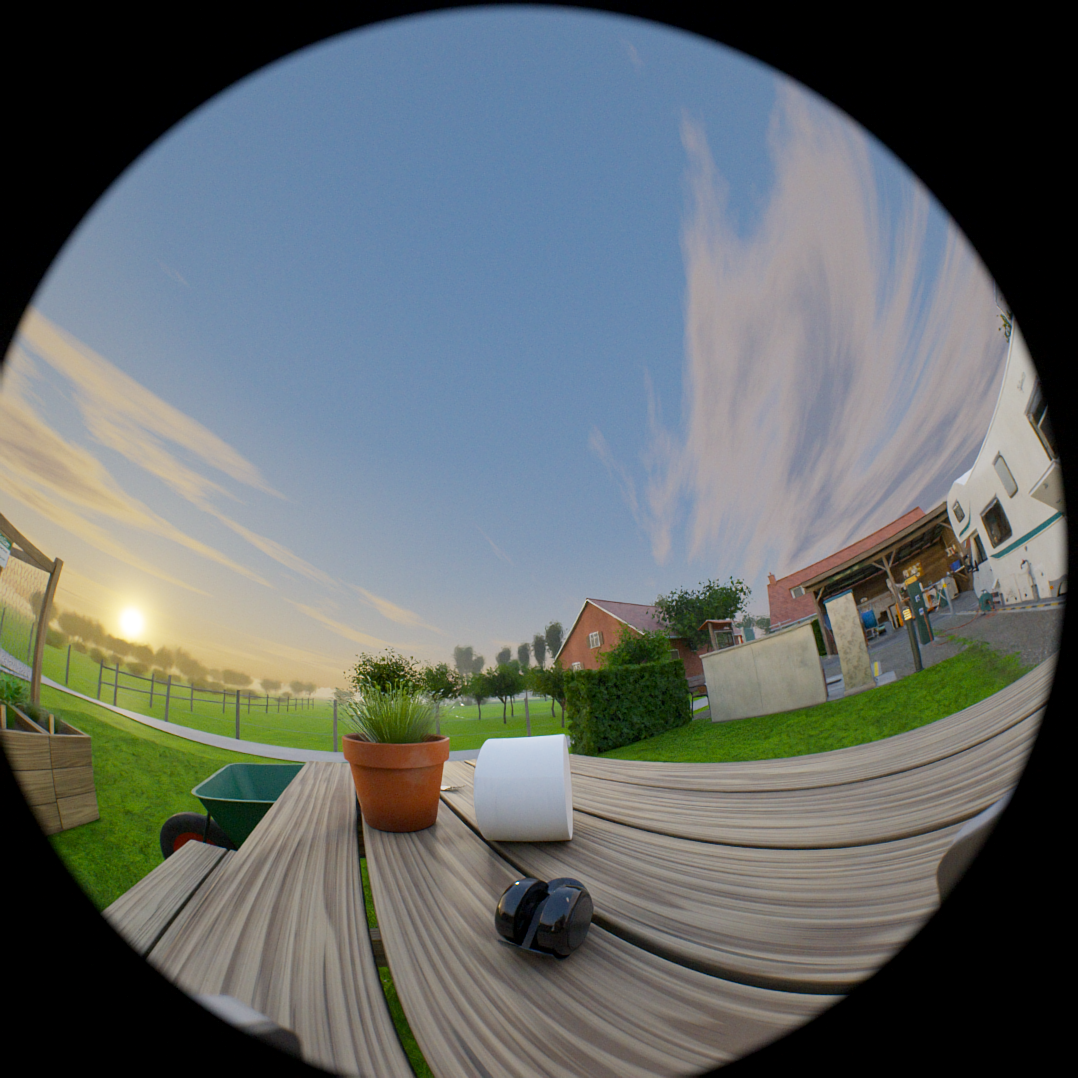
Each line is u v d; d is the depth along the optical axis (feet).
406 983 0.176
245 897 0.254
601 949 0.281
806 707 9.106
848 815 0.356
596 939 0.316
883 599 22.227
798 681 9.889
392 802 0.952
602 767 1.895
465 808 1.272
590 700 13.054
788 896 0.226
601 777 1.657
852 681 7.647
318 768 1.736
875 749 0.576
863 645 7.575
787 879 0.280
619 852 0.704
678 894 0.407
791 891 0.235
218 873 0.749
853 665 7.795
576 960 0.259
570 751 12.949
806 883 0.230
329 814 0.969
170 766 3.927
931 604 14.369
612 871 0.596
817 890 0.188
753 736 8.319
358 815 1.265
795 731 6.747
